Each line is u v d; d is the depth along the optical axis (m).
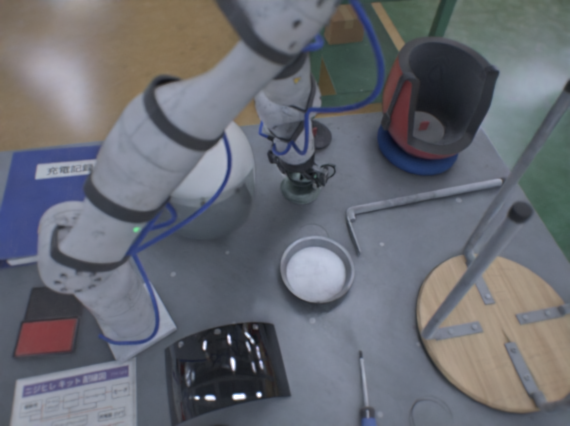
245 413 0.712
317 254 0.885
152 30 2.662
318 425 0.705
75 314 0.801
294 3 0.305
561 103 0.575
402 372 0.760
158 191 0.435
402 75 0.876
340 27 2.220
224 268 0.873
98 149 1.024
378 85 0.447
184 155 0.406
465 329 0.786
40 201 0.917
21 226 0.875
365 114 1.168
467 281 0.555
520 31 2.796
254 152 1.070
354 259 0.896
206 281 0.855
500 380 0.736
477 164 1.070
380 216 0.964
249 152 0.859
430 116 1.062
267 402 0.724
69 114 2.183
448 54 0.975
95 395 0.719
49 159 0.990
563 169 2.061
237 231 0.928
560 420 0.719
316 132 1.089
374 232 0.938
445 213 0.975
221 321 0.806
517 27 2.824
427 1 2.987
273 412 0.714
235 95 0.366
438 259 0.902
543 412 0.726
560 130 2.229
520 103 2.350
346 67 2.180
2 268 0.854
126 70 2.413
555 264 0.903
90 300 0.601
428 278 0.850
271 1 0.304
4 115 2.164
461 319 0.800
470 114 0.978
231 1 0.319
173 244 0.903
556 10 2.981
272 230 0.932
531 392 0.722
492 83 0.896
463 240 0.933
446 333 0.780
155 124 0.378
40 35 2.596
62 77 2.360
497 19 2.876
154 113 0.375
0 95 2.255
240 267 0.876
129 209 0.444
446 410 0.724
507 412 0.725
